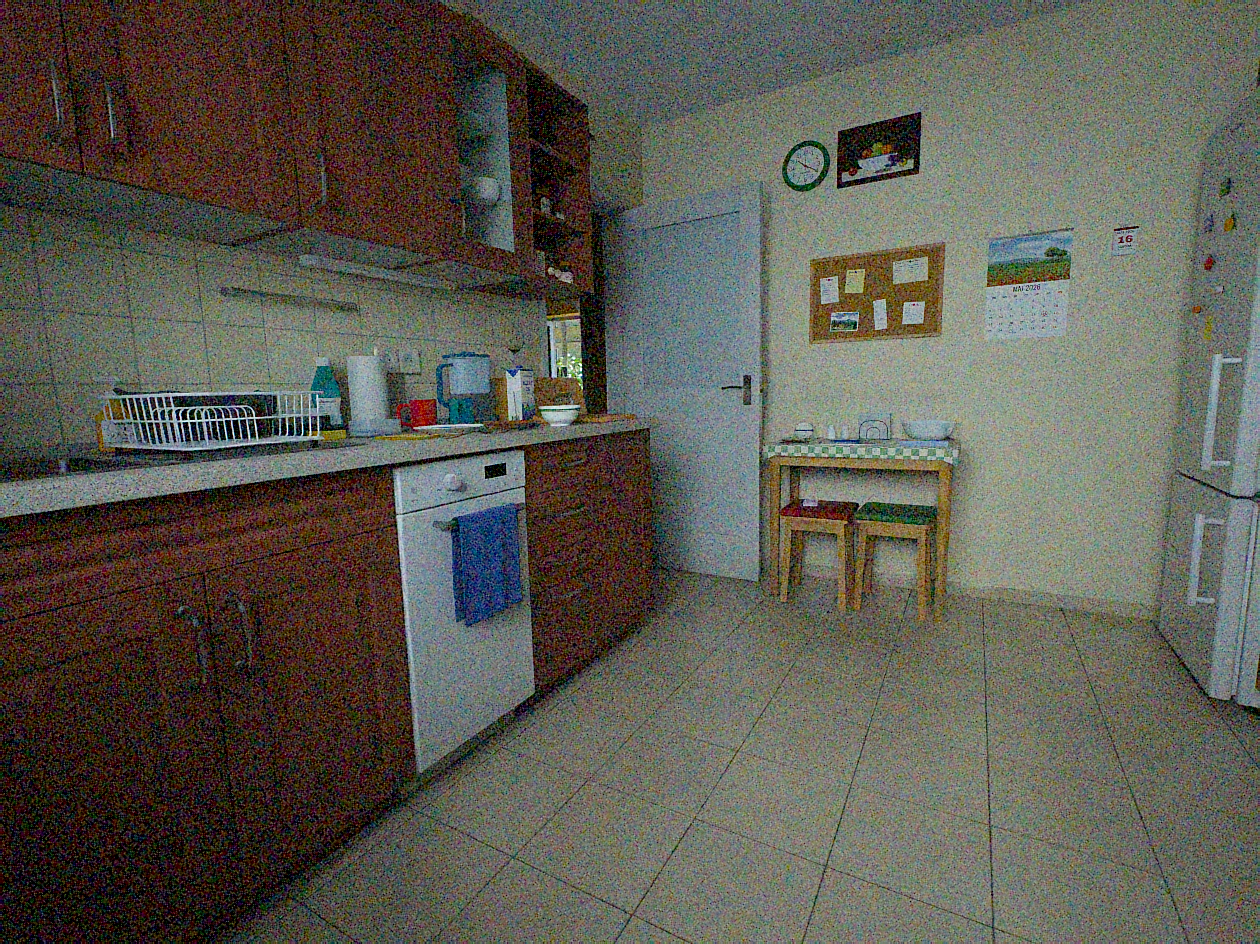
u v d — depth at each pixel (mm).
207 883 1048
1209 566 1859
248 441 1259
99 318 1336
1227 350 1811
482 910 1184
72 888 887
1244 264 1726
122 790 935
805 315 3075
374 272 1854
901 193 2785
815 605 2785
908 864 1269
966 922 1128
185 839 1017
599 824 1410
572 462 1873
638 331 3311
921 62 2679
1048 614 2602
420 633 1421
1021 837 1334
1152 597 2513
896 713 1851
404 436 1479
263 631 1119
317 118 1413
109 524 905
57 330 1276
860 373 2978
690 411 3204
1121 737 1695
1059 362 2569
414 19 1636
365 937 1132
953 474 2829
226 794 1068
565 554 1942
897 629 2486
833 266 2964
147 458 1201
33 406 1249
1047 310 2563
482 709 1619
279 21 1327
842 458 2671
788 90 2975
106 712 913
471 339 2321
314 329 1770
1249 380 1680
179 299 1468
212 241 1514
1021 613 2621
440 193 1742
